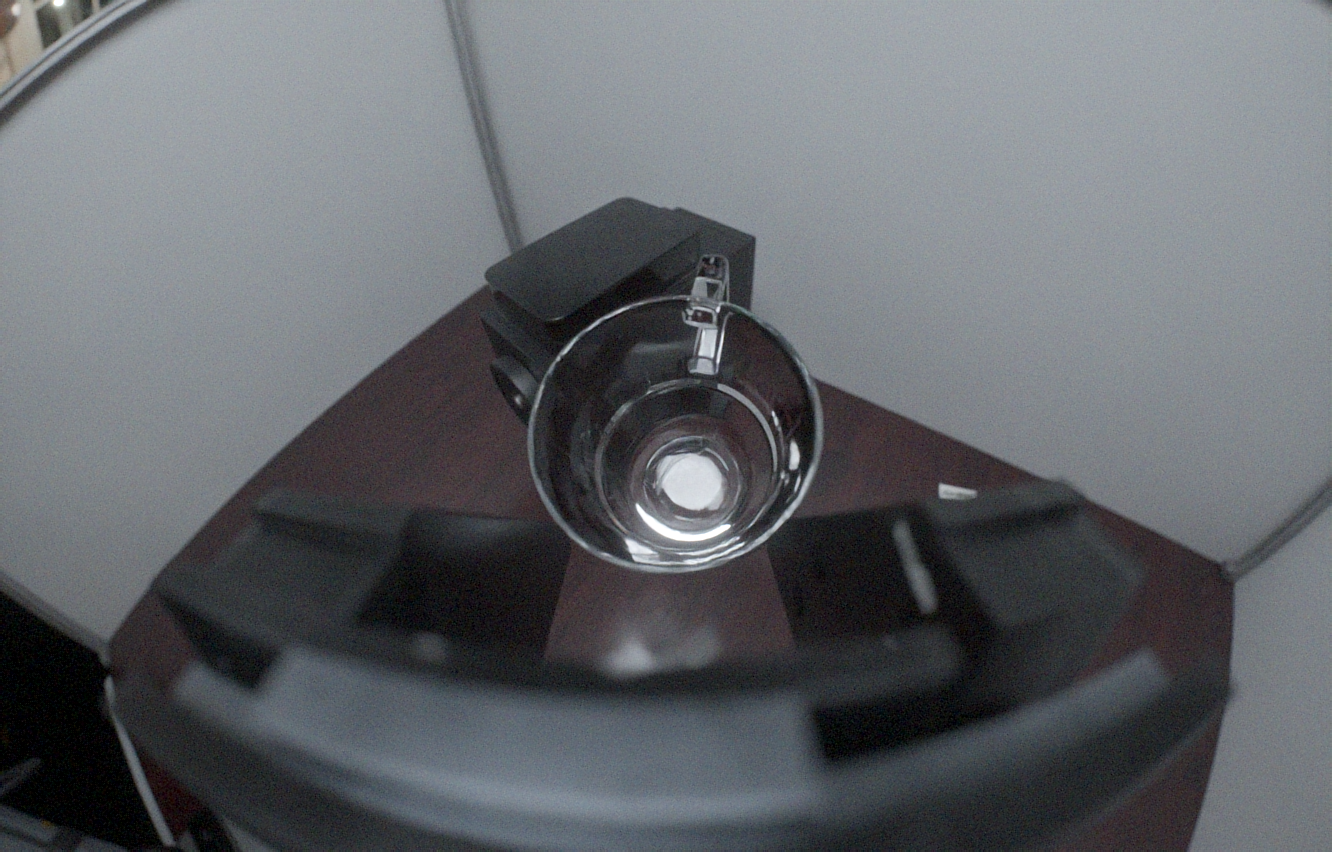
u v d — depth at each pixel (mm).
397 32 437
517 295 289
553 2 410
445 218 622
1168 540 320
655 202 524
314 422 542
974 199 311
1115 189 229
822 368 532
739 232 401
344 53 397
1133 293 257
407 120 507
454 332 656
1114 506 363
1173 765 142
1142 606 282
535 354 299
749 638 347
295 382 504
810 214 416
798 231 436
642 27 381
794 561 103
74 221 198
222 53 279
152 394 331
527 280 300
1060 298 306
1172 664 223
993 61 238
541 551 102
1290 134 89
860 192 371
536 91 512
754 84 362
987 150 281
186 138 287
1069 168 246
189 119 281
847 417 504
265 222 405
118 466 297
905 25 260
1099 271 270
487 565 69
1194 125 157
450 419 538
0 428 132
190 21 228
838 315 470
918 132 307
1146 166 202
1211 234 184
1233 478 234
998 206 301
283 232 428
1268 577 180
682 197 496
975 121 274
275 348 466
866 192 367
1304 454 150
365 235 525
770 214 443
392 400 565
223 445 430
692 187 478
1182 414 264
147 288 301
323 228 471
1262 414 191
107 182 222
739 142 410
